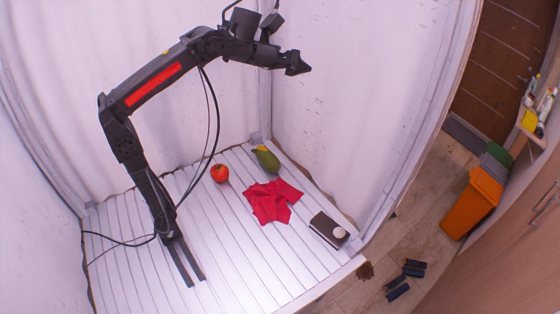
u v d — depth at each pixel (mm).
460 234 1336
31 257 313
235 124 937
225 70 776
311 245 677
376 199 604
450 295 761
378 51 445
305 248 670
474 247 1004
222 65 760
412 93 414
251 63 502
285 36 691
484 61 2006
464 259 1018
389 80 445
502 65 1802
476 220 1188
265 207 747
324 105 671
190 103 778
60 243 479
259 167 910
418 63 377
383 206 539
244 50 466
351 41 488
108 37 487
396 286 1219
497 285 432
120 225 702
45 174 537
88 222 679
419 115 368
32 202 404
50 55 403
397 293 1155
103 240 638
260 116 951
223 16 429
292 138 879
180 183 842
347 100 579
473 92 2309
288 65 495
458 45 255
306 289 577
